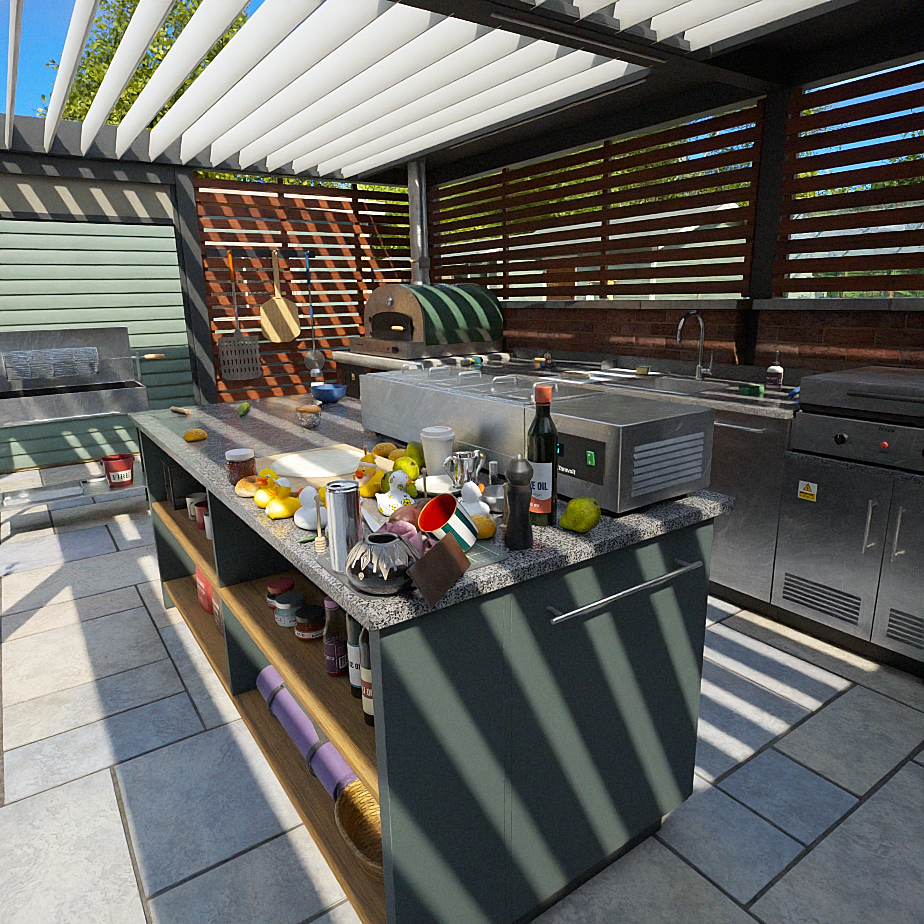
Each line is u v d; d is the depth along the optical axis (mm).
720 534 2872
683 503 1463
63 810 1837
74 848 1707
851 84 2856
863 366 2913
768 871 1594
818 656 2514
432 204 5641
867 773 1906
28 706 2315
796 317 3125
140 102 3579
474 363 4491
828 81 2994
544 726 1310
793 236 46751
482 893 1299
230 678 2097
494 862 1302
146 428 2470
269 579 2072
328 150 4429
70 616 2973
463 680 1159
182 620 2912
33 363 4042
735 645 2605
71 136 4175
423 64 2705
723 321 3444
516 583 1188
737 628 2734
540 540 1263
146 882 1603
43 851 1700
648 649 1464
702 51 2627
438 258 5694
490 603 1161
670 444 1400
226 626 2049
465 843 1243
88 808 1842
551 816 1378
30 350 3957
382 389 2119
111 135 4296
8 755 2066
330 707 1418
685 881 1572
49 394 4229
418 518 1279
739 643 2619
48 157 4133
